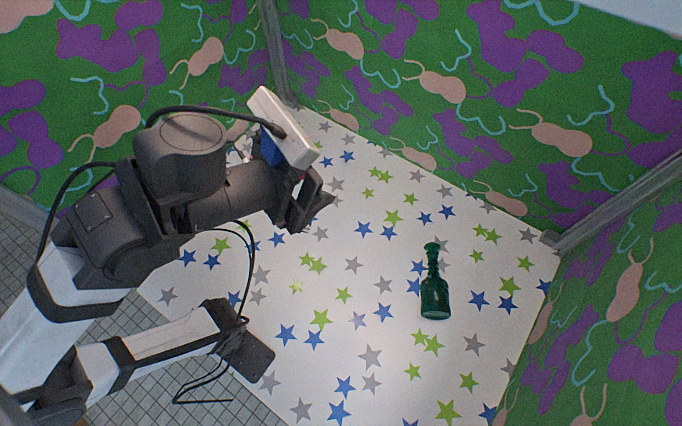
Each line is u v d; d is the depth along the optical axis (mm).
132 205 295
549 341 612
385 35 672
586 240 717
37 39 484
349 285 770
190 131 291
